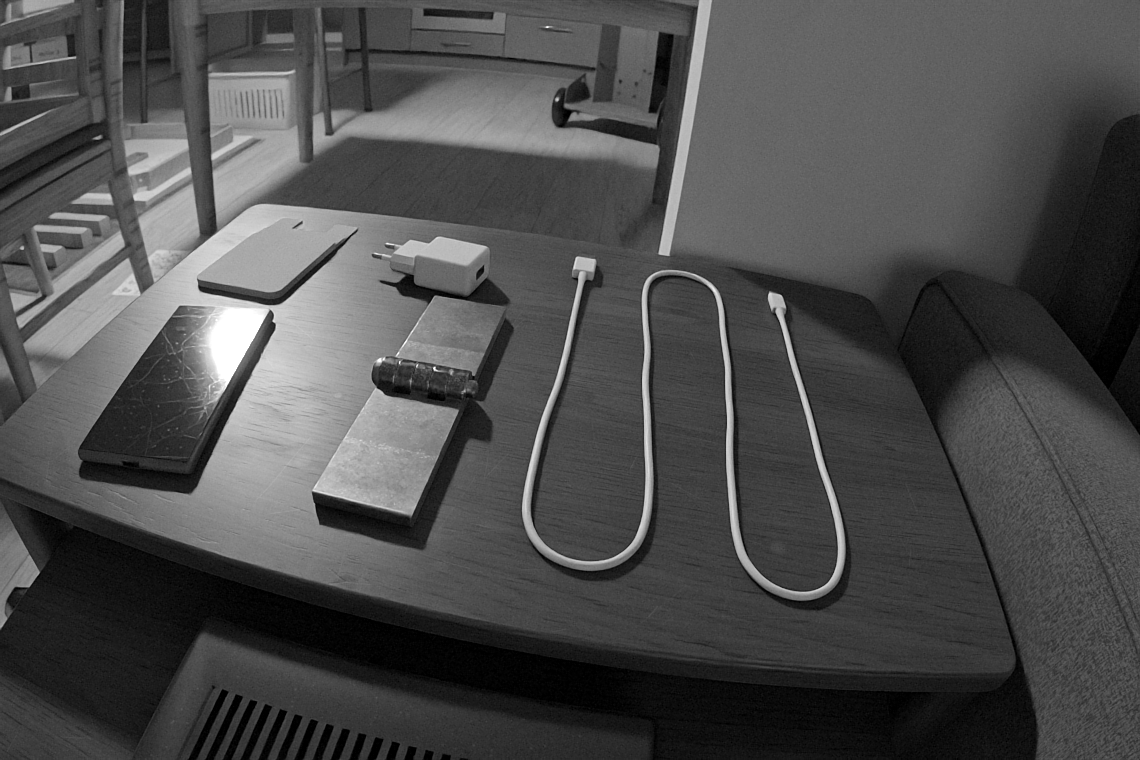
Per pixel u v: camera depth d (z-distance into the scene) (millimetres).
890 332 596
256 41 5079
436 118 2985
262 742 227
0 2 1056
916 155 497
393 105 3172
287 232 541
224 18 4232
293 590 274
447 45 3925
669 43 2828
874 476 348
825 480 339
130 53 4781
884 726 280
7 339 998
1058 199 475
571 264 527
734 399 398
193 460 312
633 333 450
